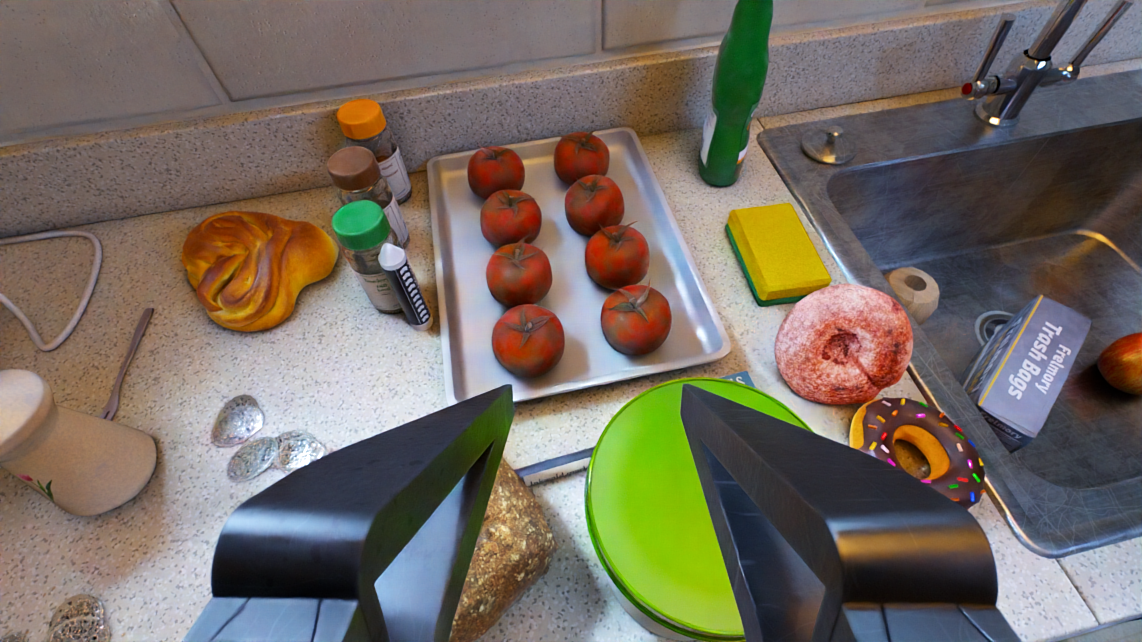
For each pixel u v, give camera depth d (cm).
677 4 59.0
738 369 50.2
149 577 40.9
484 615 33.0
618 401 48.6
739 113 56.2
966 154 68.0
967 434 45.7
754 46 51.5
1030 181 74.9
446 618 10.2
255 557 6.9
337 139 61.3
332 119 59.3
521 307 48.2
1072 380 71.1
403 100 59.3
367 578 7.0
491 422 12.5
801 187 63.6
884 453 41.4
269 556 6.9
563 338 48.3
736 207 62.5
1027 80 64.6
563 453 45.9
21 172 56.5
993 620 6.5
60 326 54.7
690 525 26.5
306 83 57.2
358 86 59.0
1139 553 40.4
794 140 68.8
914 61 70.0
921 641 6.3
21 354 52.8
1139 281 80.2
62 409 39.3
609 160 63.1
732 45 52.4
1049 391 56.5
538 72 61.4
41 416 36.0
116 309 55.8
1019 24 68.9
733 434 10.4
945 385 48.5
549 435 46.8
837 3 63.0
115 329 54.3
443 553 10.7
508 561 33.9
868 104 73.3
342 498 7.6
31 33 48.5
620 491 27.6
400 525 7.9
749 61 52.2
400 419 48.0
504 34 57.6
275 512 7.2
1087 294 79.0
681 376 49.9
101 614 39.3
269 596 6.9
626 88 64.0
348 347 52.5
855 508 7.2
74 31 49.1
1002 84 65.1
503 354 46.6
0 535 43.0
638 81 63.7
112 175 58.9
